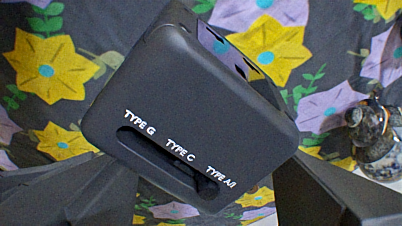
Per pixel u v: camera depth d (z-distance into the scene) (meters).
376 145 0.308
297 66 0.303
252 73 0.111
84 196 0.074
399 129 0.295
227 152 0.099
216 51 0.095
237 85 0.088
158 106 0.091
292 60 0.296
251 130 0.095
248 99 0.090
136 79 0.088
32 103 0.319
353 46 0.282
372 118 0.307
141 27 0.255
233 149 0.099
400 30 0.254
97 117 0.096
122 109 0.092
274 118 0.093
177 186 0.107
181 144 0.098
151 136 0.096
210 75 0.086
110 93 0.092
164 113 0.092
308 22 0.259
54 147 0.392
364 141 0.316
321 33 0.269
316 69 0.307
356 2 0.240
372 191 0.068
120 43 0.267
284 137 0.096
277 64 0.299
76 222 0.068
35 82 0.294
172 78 0.086
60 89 0.306
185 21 0.095
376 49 0.286
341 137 0.420
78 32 0.252
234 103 0.090
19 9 0.223
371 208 0.059
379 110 0.306
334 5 0.243
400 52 0.289
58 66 0.280
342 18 0.255
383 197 0.063
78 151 0.402
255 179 0.105
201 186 0.104
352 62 0.300
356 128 0.319
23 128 0.355
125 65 0.090
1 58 0.262
